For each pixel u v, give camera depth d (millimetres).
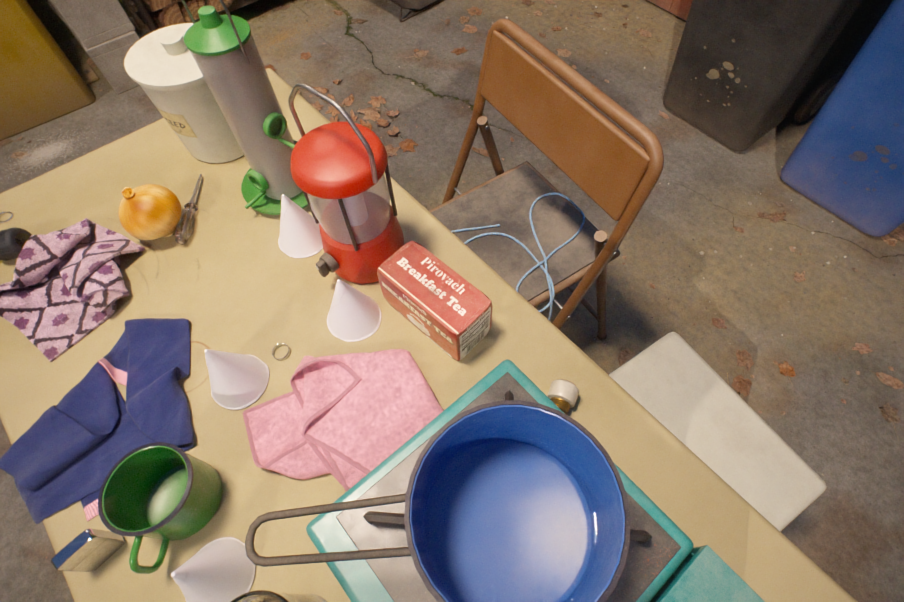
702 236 1621
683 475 559
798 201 1689
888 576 1132
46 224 758
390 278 605
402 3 2223
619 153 753
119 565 523
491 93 950
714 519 535
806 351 1411
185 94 694
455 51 2135
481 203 1109
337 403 598
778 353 1409
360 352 642
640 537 429
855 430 1297
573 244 1048
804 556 518
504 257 1034
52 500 551
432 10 2303
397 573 447
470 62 2101
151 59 702
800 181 1654
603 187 807
